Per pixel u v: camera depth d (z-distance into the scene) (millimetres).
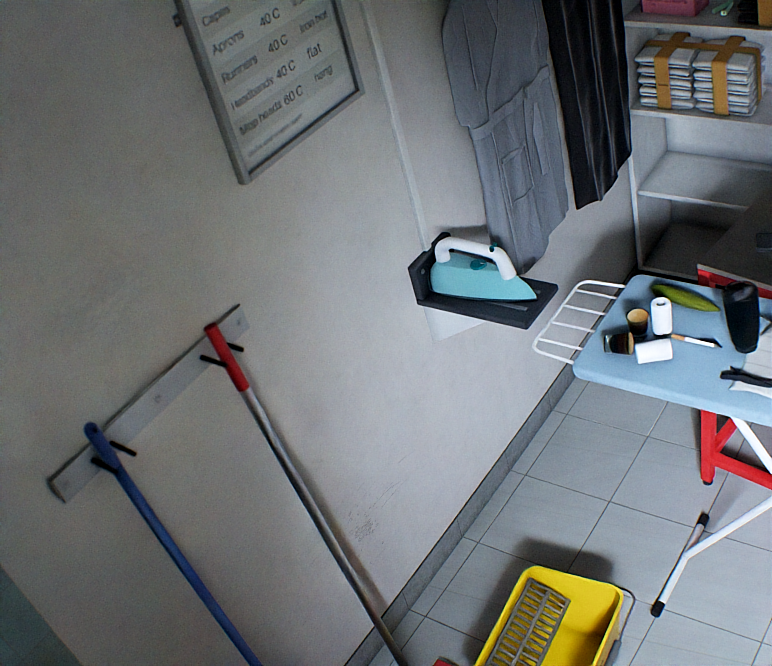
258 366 1921
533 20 2359
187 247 1693
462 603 2629
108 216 1530
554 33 2474
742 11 2671
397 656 2232
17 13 1298
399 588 2590
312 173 1931
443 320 2368
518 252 2526
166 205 1630
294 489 2105
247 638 2073
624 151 3012
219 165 1713
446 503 2706
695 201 3191
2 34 1286
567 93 2604
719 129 3301
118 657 1747
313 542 2207
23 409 1465
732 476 2751
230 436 1894
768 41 2963
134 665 1788
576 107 2649
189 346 1749
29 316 1441
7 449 1453
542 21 2417
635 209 3348
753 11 2649
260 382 1936
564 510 2814
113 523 1676
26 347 1448
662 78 2978
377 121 2070
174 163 1623
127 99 1507
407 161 2168
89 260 1517
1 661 1503
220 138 1700
